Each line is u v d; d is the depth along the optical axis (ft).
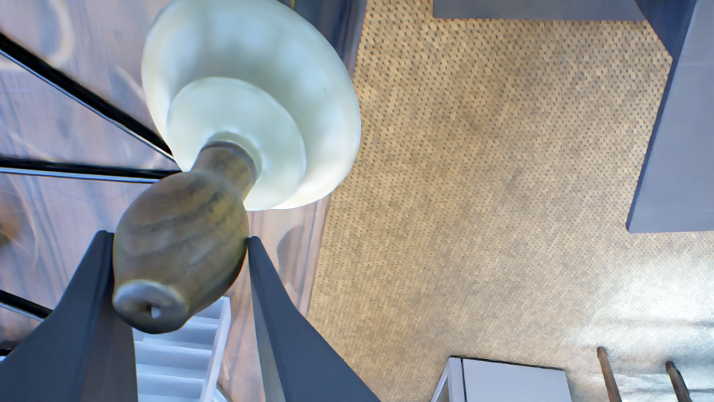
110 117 0.858
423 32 3.192
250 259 0.401
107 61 0.811
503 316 5.487
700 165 1.224
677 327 6.031
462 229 4.483
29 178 0.946
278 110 0.565
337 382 0.343
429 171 3.984
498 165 4.019
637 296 5.496
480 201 4.271
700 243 4.975
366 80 3.379
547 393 6.073
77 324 0.313
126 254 0.336
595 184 4.276
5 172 0.912
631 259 5.038
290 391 0.327
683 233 4.843
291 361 0.343
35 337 0.299
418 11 3.097
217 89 0.538
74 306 0.321
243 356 1.424
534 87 3.558
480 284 5.058
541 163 4.052
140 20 0.774
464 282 5.008
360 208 4.174
